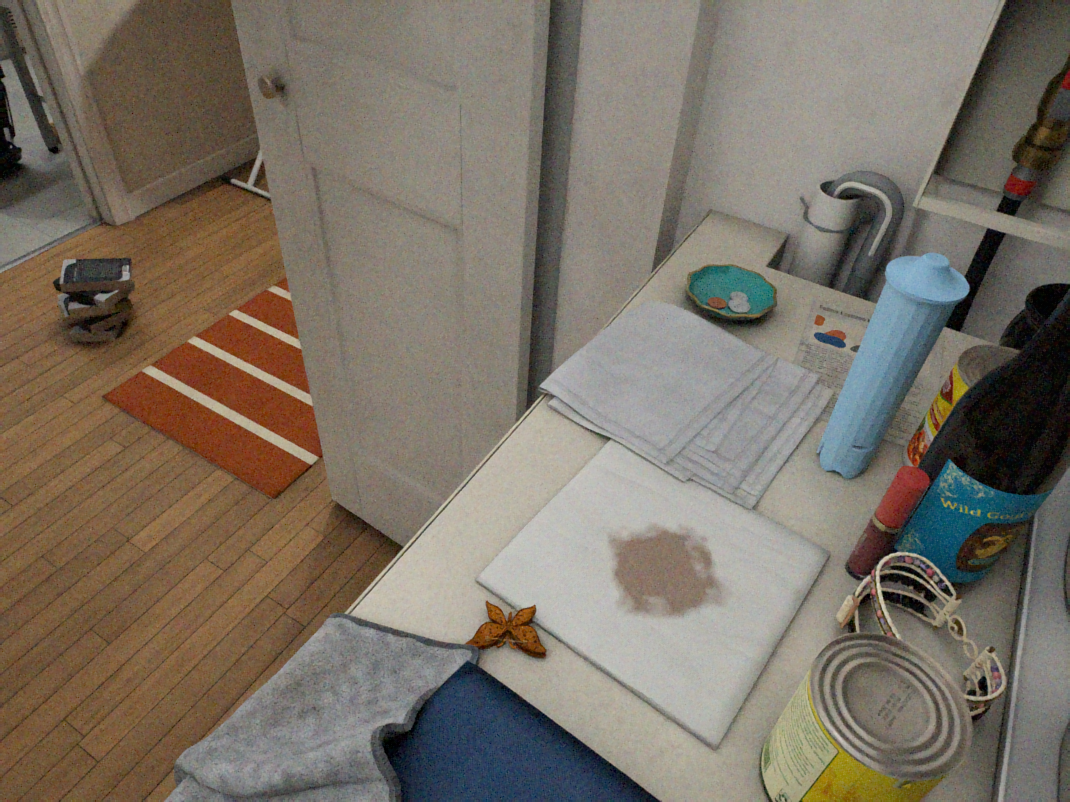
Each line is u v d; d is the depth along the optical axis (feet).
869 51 2.423
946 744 1.177
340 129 3.366
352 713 1.488
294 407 6.394
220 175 9.259
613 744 1.483
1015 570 1.816
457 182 3.121
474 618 1.669
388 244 3.664
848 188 2.560
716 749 1.483
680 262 2.729
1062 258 2.468
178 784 1.466
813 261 2.733
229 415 6.297
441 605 1.689
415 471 4.736
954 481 1.561
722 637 1.643
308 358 4.683
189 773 1.385
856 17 2.388
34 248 7.976
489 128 2.868
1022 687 1.585
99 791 4.182
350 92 3.202
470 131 2.931
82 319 6.802
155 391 6.469
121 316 6.975
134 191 8.387
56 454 5.935
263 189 9.050
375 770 1.218
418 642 1.608
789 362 2.294
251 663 4.757
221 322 7.178
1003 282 2.606
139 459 5.933
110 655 4.758
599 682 1.574
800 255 2.764
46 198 8.718
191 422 6.222
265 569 5.256
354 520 5.588
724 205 2.992
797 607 1.705
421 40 2.874
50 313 7.200
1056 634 1.679
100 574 5.176
